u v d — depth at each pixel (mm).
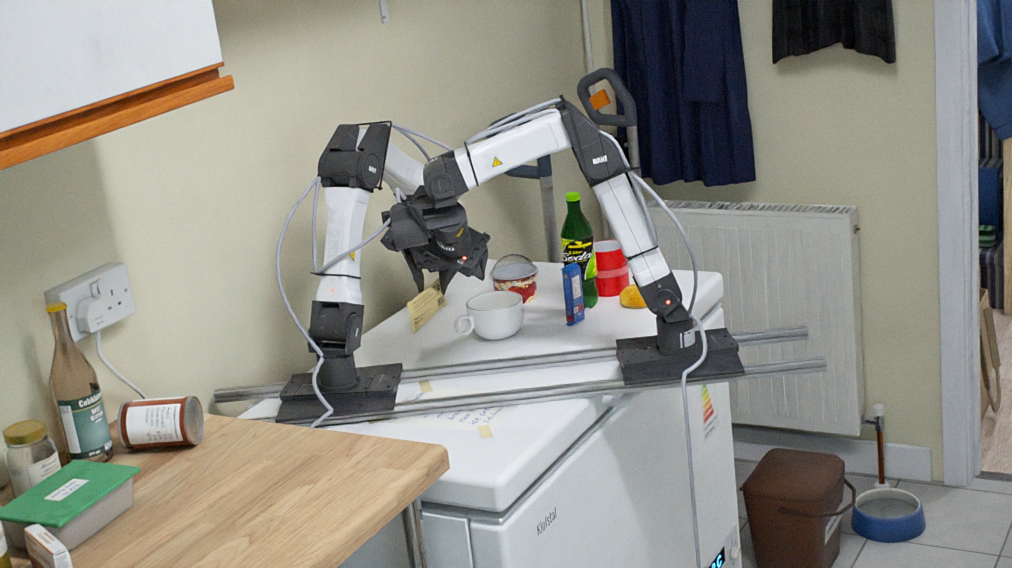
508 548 2129
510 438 2221
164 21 1919
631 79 3608
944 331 3532
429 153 3116
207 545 1872
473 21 3251
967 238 3454
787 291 3601
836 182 3553
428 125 3106
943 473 3660
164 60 1923
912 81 3381
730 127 3531
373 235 2382
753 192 3668
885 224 3529
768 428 3877
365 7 2875
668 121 3606
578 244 2677
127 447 2179
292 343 2723
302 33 2700
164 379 2418
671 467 2681
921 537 3434
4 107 1692
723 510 2946
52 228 2183
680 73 3519
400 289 3043
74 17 1780
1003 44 4361
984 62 4428
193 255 2465
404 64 3011
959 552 3351
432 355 2599
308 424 2350
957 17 3275
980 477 3676
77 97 1791
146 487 2063
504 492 2100
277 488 2010
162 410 2158
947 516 3514
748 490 3257
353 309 2387
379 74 2931
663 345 2375
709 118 3549
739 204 3643
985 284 4754
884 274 3573
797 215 3522
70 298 2178
